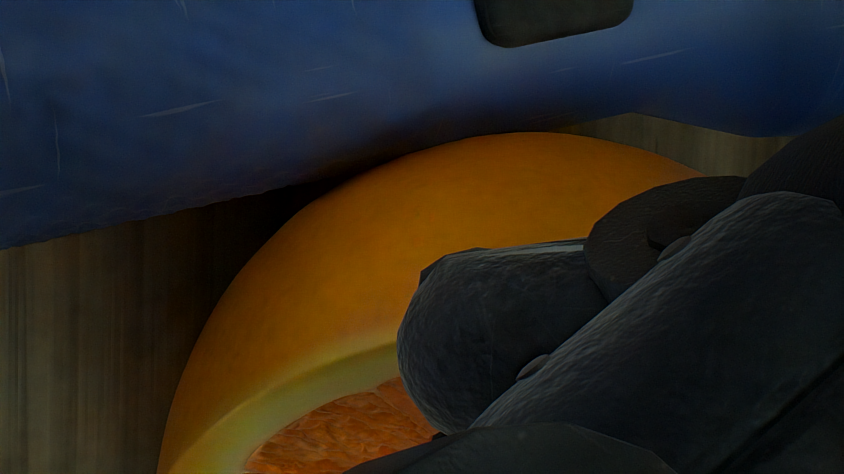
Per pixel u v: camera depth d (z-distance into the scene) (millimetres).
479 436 104
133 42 217
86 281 253
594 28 233
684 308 113
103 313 255
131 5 218
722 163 293
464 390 163
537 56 234
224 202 260
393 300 213
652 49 241
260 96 222
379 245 219
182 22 219
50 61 214
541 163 224
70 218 221
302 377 216
